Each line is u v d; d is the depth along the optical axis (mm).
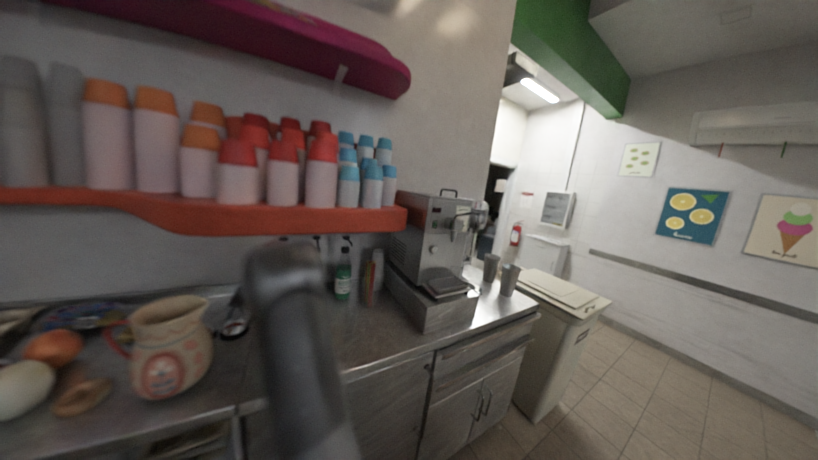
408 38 1002
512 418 1332
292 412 218
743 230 1692
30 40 468
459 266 960
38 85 497
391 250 1092
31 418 338
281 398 221
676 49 1802
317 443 216
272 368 228
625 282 2429
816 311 1346
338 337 703
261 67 755
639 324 2298
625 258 2434
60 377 423
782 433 1272
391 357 653
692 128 1848
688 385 1693
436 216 829
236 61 716
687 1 1344
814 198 1369
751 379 1598
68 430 339
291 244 288
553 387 1236
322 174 609
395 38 972
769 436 1254
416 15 995
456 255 934
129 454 449
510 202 3828
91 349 507
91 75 550
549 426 1298
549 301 1197
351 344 680
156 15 533
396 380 689
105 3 481
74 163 545
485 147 1414
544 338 1238
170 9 509
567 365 1254
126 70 586
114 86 490
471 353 880
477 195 1473
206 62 677
